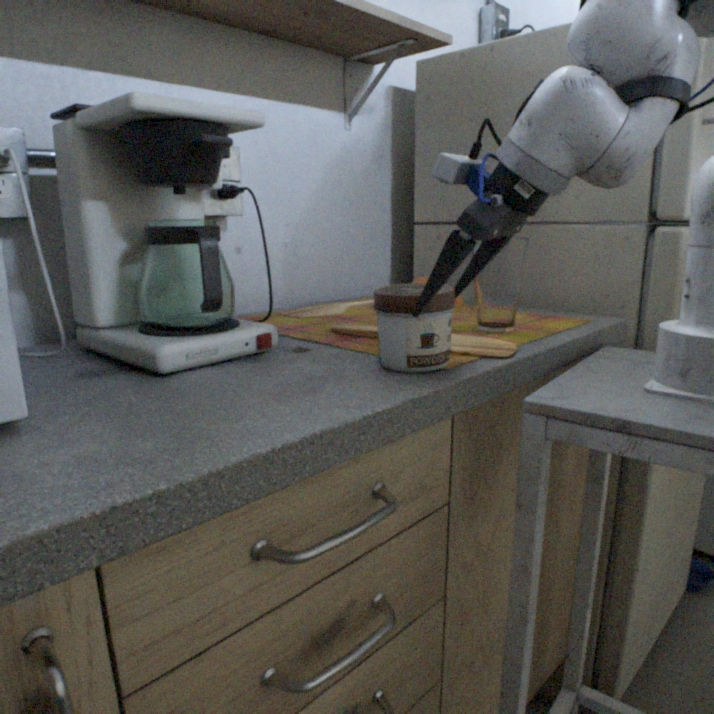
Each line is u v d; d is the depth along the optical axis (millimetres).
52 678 341
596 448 597
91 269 702
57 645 374
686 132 898
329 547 497
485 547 815
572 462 1012
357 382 611
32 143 798
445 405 601
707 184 602
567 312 1063
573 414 604
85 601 384
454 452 707
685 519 1353
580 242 1059
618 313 1032
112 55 856
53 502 349
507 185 539
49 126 810
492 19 1490
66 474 390
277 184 1125
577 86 478
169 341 643
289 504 513
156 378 635
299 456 457
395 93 1325
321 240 1234
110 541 349
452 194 1242
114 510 348
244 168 1063
